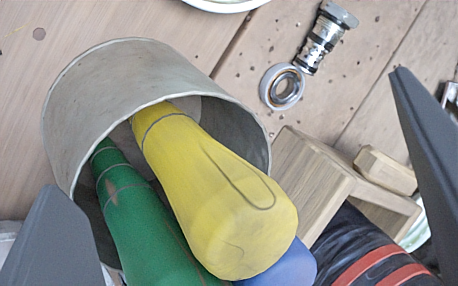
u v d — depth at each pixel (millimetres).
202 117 264
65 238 78
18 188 233
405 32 325
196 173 146
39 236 72
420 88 55
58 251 76
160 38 231
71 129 178
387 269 262
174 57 210
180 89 171
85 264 81
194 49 245
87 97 182
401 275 254
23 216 243
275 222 136
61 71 211
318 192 272
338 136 347
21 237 71
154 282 143
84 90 187
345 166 284
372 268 264
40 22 195
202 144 159
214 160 148
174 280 141
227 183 135
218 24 244
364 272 263
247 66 269
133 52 204
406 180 305
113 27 215
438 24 341
